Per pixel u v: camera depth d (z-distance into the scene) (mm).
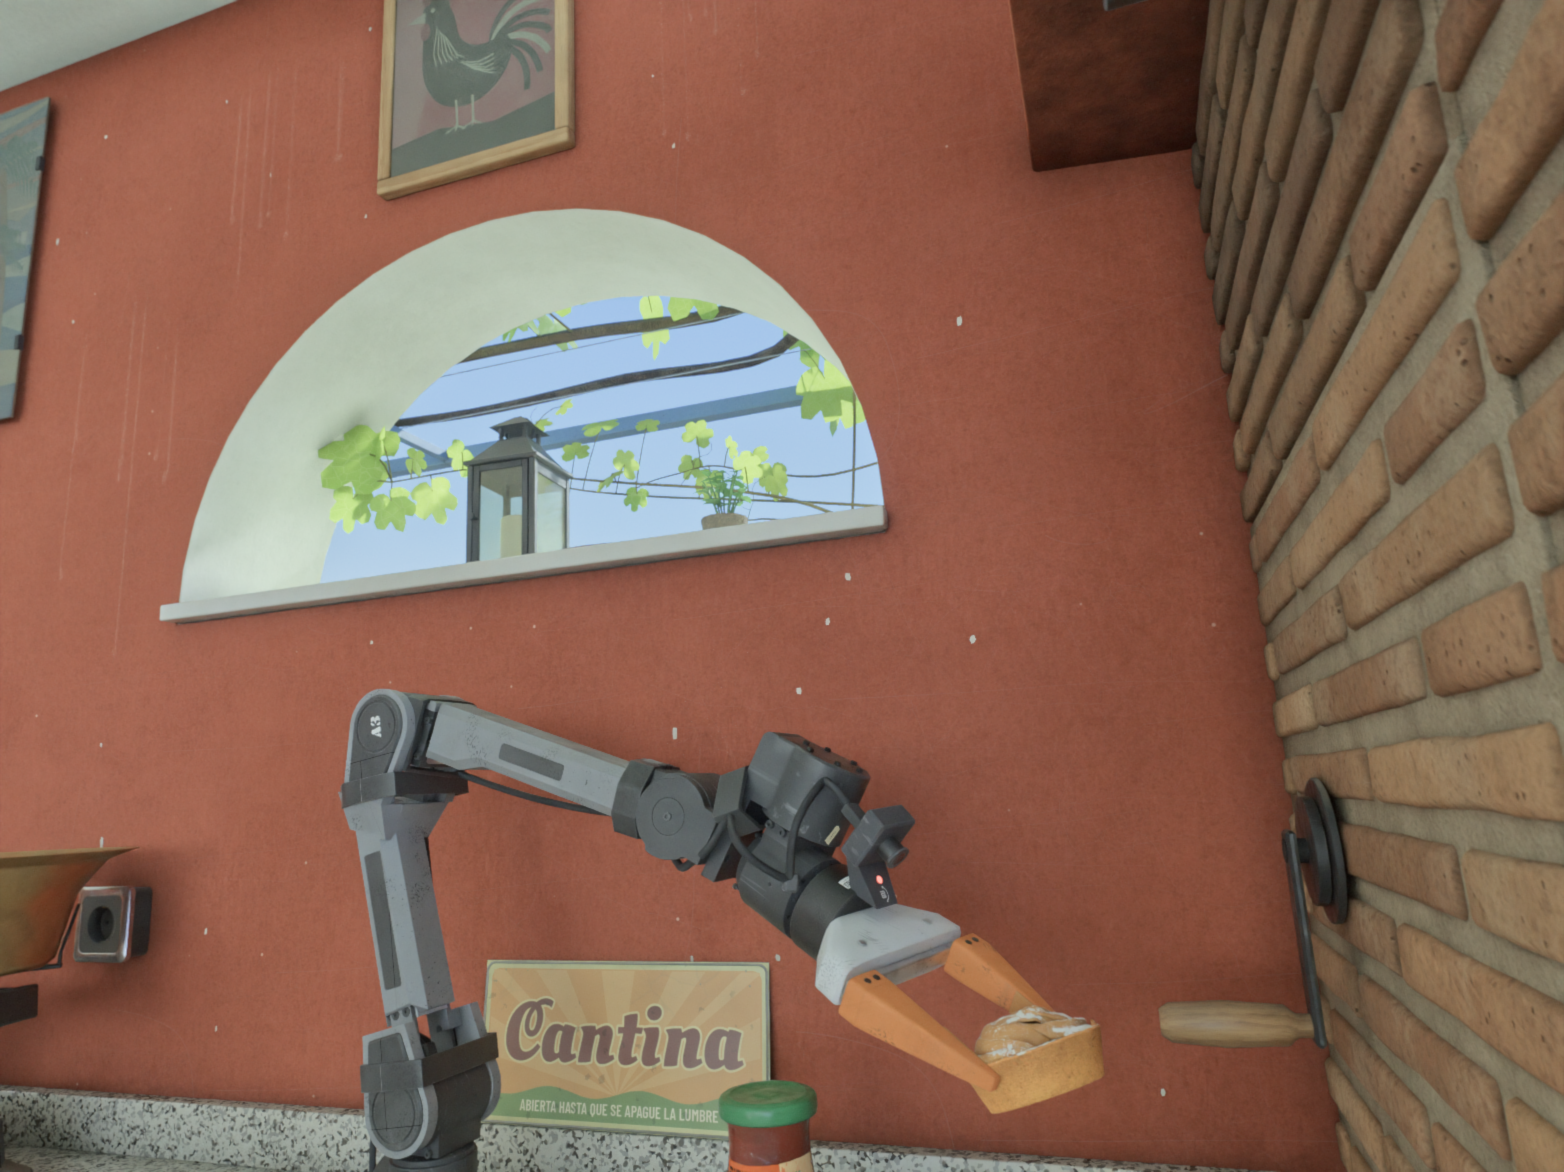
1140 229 901
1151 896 800
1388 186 376
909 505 927
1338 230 464
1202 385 859
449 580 1058
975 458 914
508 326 1385
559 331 2146
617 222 1127
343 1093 1013
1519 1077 359
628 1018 920
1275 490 693
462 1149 742
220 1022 1080
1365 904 564
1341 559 531
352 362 1306
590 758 729
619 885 954
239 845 1115
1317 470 557
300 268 1247
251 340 1252
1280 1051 752
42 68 1490
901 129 1001
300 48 1321
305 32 1323
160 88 1403
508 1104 935
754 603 961
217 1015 1083
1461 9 298
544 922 973
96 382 1335
